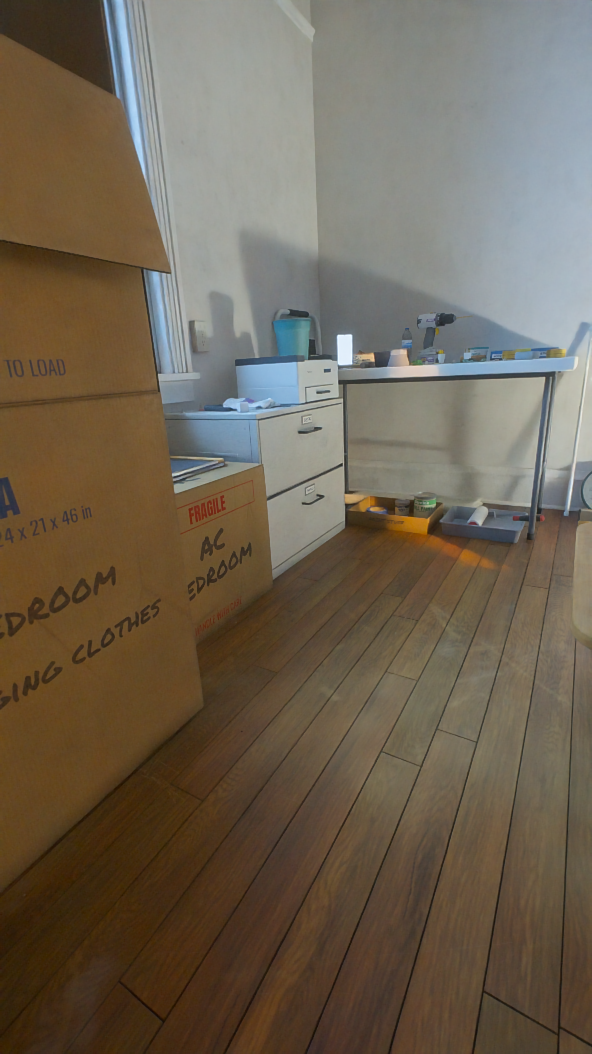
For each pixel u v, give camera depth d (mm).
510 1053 529
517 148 2062
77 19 731
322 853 759
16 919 690
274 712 1079
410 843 767
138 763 944
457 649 1275
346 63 2300
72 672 784
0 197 556
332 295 2678
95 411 766
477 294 2307
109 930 670
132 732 920
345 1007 575
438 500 2609
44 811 772
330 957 625
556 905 669
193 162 1785
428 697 1099
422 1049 536
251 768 930
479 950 623
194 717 1079
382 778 890
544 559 1807
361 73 2280
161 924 677
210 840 791
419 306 2459
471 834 776
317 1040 548
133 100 1545
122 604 859
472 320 2352
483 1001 573
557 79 1931
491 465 2511
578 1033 542
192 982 607
